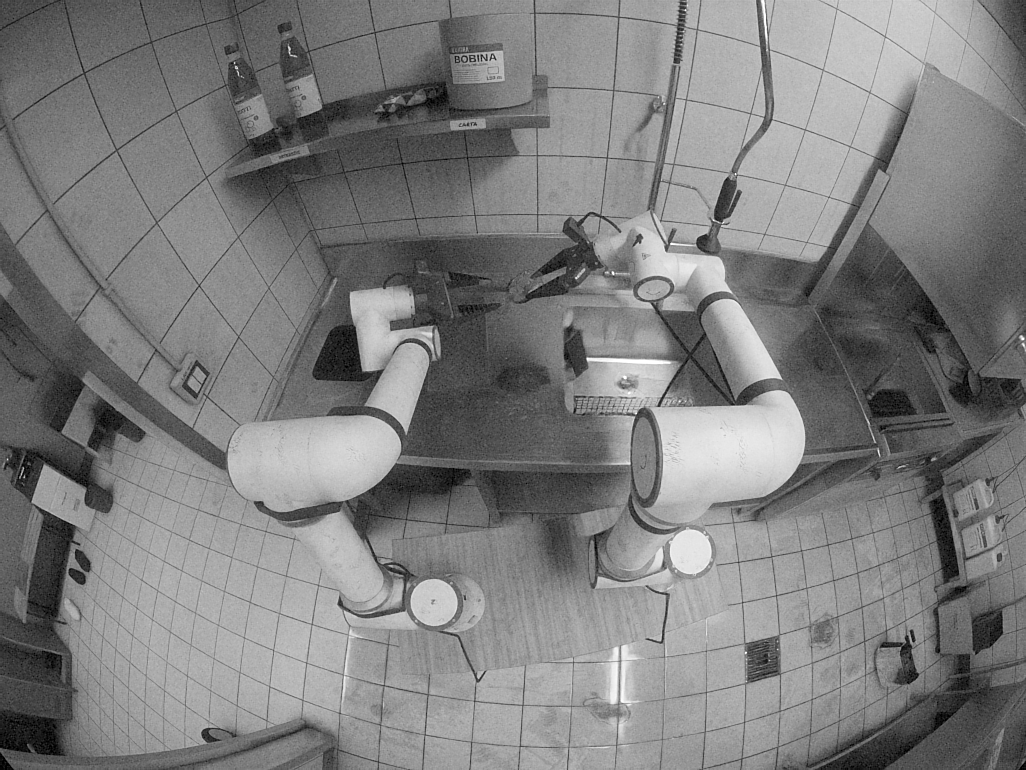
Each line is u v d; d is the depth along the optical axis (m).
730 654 1.133
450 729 1.031
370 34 0.619
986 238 0.335
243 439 0.397
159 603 1.199
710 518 1.524
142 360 0.517
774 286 1.172
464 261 1.216
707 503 0.363
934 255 0.524
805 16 0.435
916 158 0.499
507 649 0.705
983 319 0.383
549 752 0.961
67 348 0.325
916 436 0.754
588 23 0.600
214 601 1.277
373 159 0.924
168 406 0.592
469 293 1.193
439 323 1.112
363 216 1.091
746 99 0.683
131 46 0.258
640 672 1.148
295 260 1.070
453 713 1.077
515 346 1.050
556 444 0.866
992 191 0.276
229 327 0.795
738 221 1.005
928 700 0.502
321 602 1.348
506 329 1.090
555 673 1.178
